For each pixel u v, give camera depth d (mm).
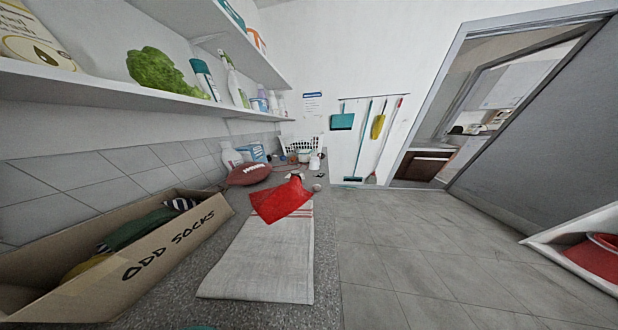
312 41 1009
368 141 1449
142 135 377
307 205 418
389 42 948
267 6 927
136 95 223
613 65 739
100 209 306
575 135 842
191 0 338
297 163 923
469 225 1157
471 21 827
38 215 240
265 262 247
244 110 496
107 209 317
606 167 745
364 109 1252
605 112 755
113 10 316
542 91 978
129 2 335
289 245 281
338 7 883
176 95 269
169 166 440
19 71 131
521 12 778
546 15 771
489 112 2254
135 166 360
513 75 1745
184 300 202
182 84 323
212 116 607
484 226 1139
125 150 341
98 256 207
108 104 277
